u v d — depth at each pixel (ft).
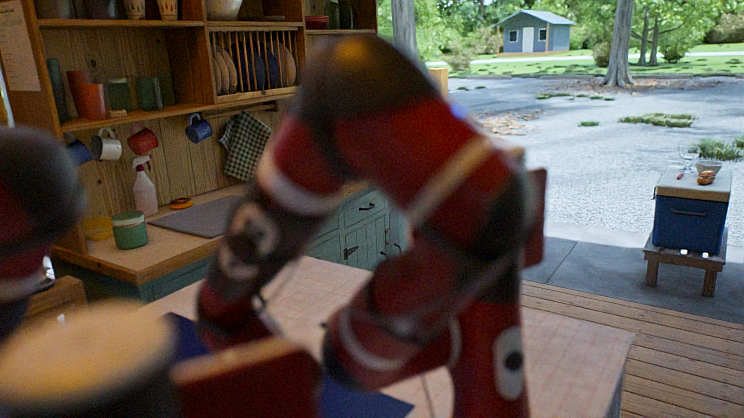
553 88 52.589
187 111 7.083
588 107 39.121
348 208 8.774
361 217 9.131
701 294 10.803
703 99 40.564
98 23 5.971
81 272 6.371
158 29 7.562
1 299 1.866
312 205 1.720
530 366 4.115
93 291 6.331
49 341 0.875
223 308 2.151
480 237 1.370
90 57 6.820
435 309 1.644
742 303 10.377
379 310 1.850
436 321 1.730
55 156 1.708
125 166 7.412
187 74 7.606
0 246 1.703
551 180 19.906
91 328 0.911
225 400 1.088
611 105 39.595
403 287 1.687
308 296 5.439
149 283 5.810
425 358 2.491
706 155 22.013
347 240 8.869
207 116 8.139
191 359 4.415
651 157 22.726
